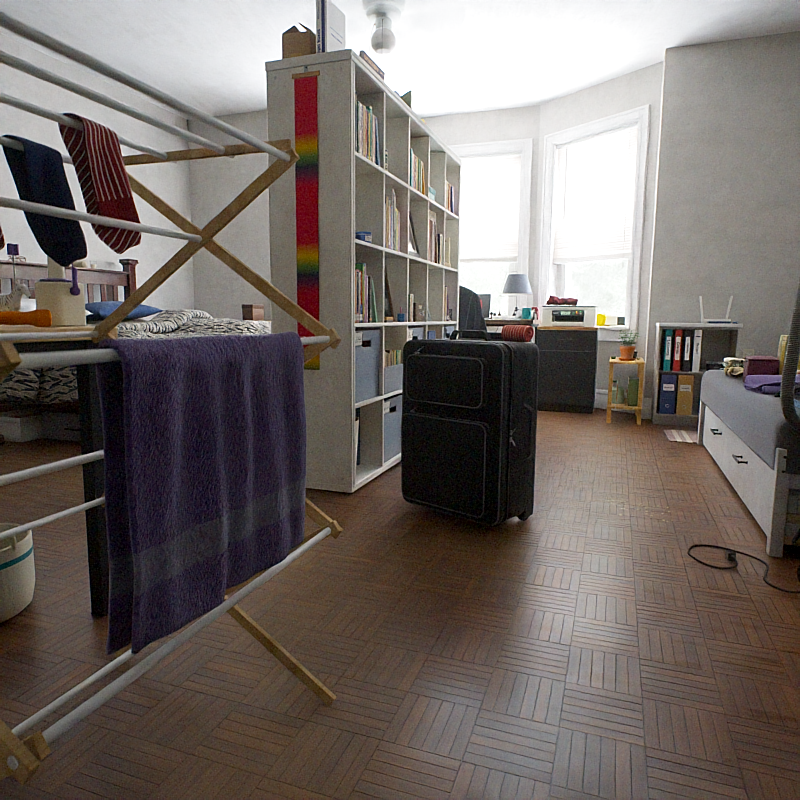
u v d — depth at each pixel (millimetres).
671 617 1570
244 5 3787
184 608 717
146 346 652
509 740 1109
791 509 2011
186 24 4041
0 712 1175
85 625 1505
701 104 4306
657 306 4563
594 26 4023
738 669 1339
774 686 1278
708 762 1057
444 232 3780
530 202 5639
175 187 5900
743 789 998
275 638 1452
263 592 1692
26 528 1136
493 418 2100
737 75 4212
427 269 3486
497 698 1230
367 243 2638
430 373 2209
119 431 656
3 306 1461
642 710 1197
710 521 2317
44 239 1054
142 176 5489
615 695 1243
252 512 868
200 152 1121
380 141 2766
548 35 4157
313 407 2628
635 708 1203
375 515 2355
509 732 1130
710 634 1487
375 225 2823
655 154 4649
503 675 1310
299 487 981
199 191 6064
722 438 3052
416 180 3244
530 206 5649
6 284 4324
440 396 2193
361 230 2850
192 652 1389
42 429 3767
